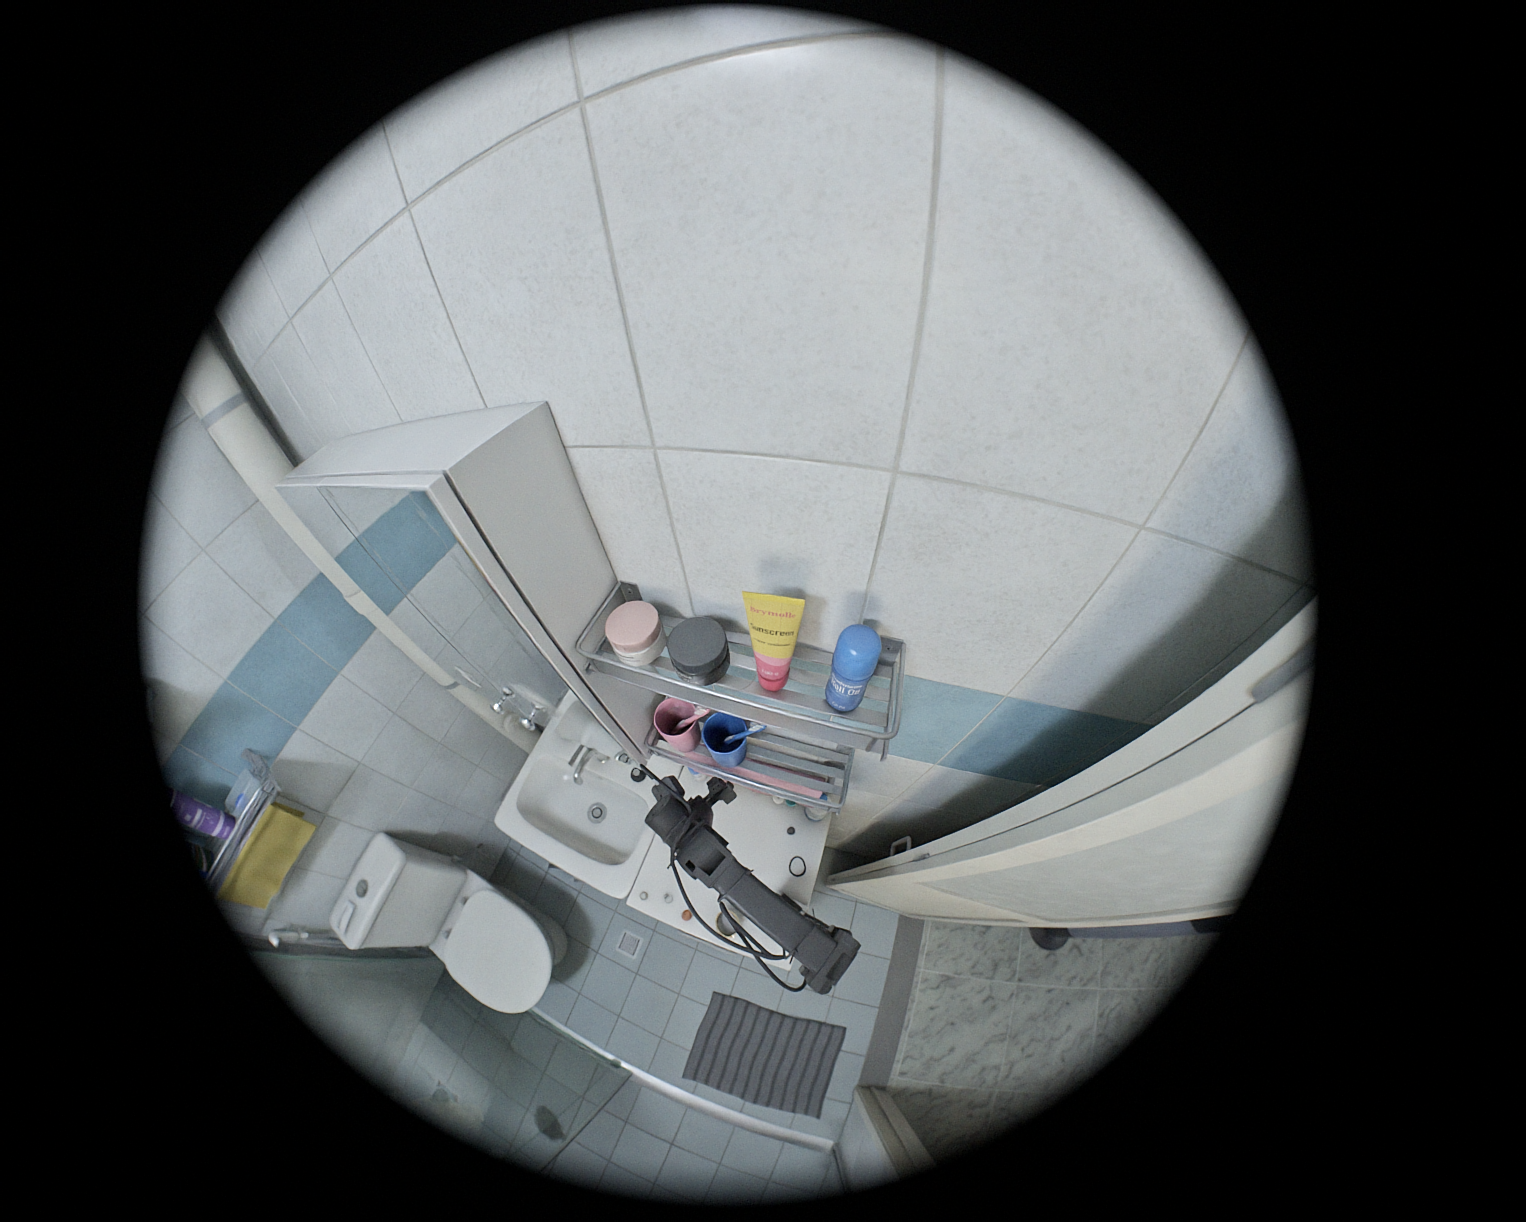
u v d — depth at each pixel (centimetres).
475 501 26.1
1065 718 36.9
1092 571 23.5
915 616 34.6
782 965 67.1
